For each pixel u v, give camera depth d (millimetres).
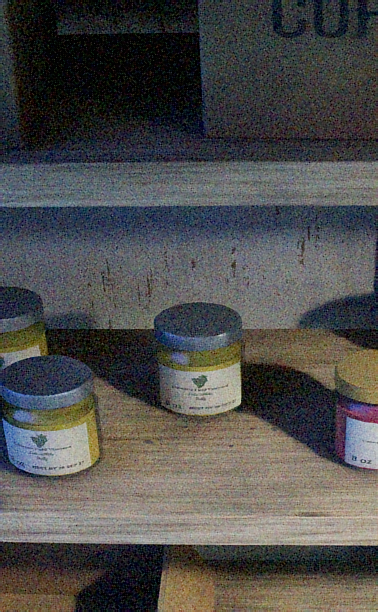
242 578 1410
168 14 1098
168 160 799
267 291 1267
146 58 1007
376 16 793
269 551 1486
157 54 1015
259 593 1388
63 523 990
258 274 1255
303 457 1059
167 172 801
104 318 1295
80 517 985
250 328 1294
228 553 1491
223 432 1094
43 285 1275
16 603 1378
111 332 1245
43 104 923
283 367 1182
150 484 1034
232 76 827
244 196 809
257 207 1210
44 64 944
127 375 1177
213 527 985
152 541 998
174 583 1252
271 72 822
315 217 1213
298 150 835
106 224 1229
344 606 1365
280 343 1219
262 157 827
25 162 803
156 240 1237
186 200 812
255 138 853
